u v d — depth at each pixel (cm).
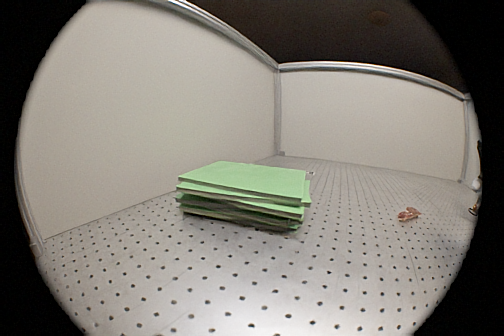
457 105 26.9
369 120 67.7
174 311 10.2
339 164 75.3
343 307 10.2
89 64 15.4
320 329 8.2
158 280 13.8
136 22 19.9
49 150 12.3
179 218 28.3
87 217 20.4
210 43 42.0
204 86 44.9
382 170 63.6
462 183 31.4
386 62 190.7
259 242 22.7
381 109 62.4
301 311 10.8
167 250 19.6
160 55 29.5
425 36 54.2
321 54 250.0
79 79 14.8
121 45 19.9
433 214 20.1
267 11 137.6
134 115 28.6
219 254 19.9
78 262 10.8
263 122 81.5
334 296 11.8
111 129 24.4
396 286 9.6
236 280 15.5
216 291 13.7
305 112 85.7
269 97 84.1
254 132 75.0
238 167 38.9
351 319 8.2
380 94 60.4
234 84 57.1
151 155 34.4
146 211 29.4
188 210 29.3
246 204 25.2
